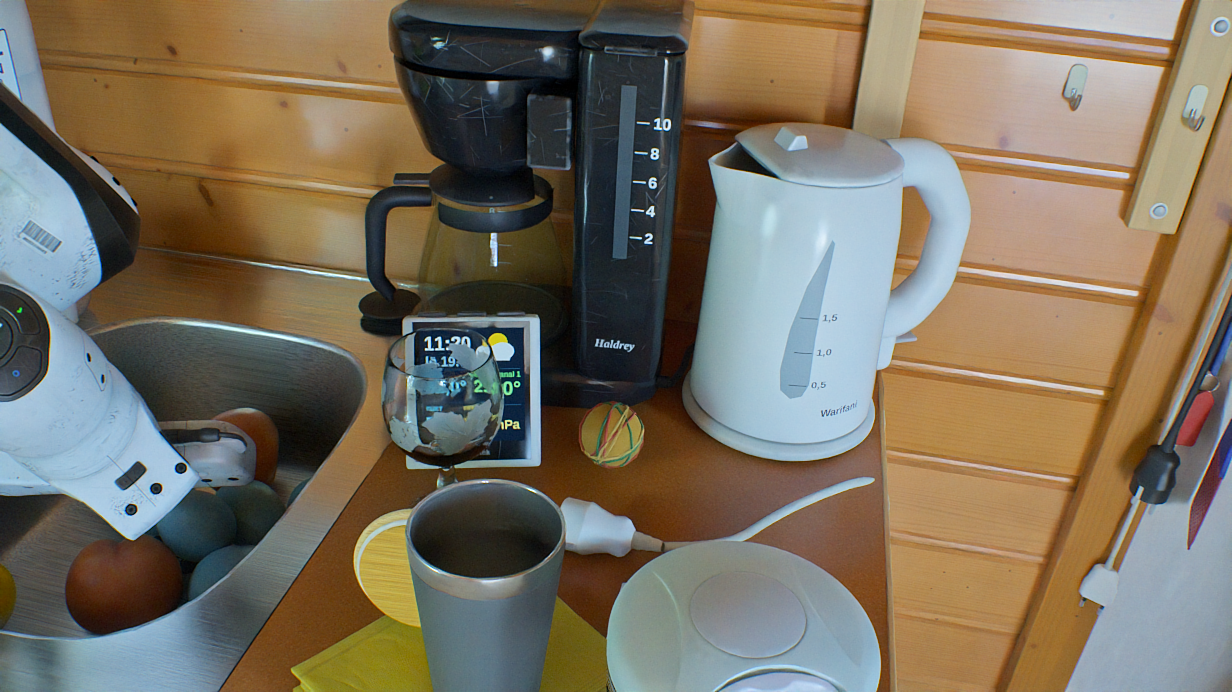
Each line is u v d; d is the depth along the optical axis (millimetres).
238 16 922
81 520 896
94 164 624
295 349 926
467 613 476
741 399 772
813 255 698
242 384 960
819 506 740
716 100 866
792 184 684
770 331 735
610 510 725
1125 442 919
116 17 950
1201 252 814
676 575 471
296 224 1027
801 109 854
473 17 710
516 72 690
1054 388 935
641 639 440
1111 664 1093
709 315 779
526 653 507
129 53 967
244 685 569
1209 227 802
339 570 656
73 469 621
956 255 803
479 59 688
